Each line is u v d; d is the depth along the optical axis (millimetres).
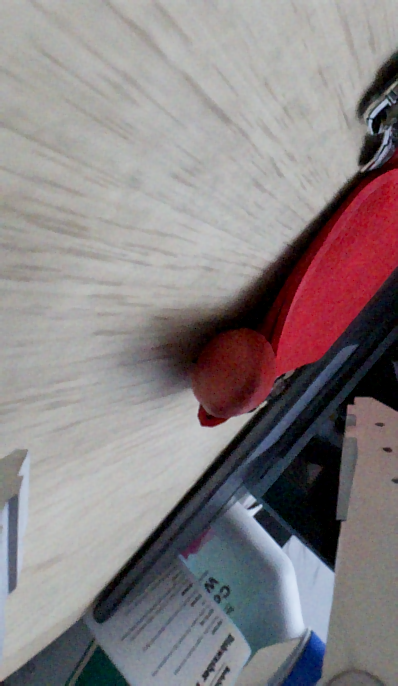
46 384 79
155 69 54
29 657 210
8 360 67
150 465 163
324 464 464
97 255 68
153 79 55
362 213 144
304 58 77
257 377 110
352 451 88
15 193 50
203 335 122
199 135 69
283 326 133
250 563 423
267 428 268
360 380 478
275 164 93
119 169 60
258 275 126
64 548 146
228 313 127
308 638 426
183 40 55
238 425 247
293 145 94
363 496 70
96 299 75
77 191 57
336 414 472
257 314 148
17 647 180
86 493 129
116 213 65
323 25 75
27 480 75
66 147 51
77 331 76
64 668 256
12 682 256
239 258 109
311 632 443
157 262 82
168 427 151
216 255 98
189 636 300
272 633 406
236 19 59
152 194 69
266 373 114
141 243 75
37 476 98
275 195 102
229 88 67
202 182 77
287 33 69
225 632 322
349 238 147
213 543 424
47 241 58
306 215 125
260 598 411
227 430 232
